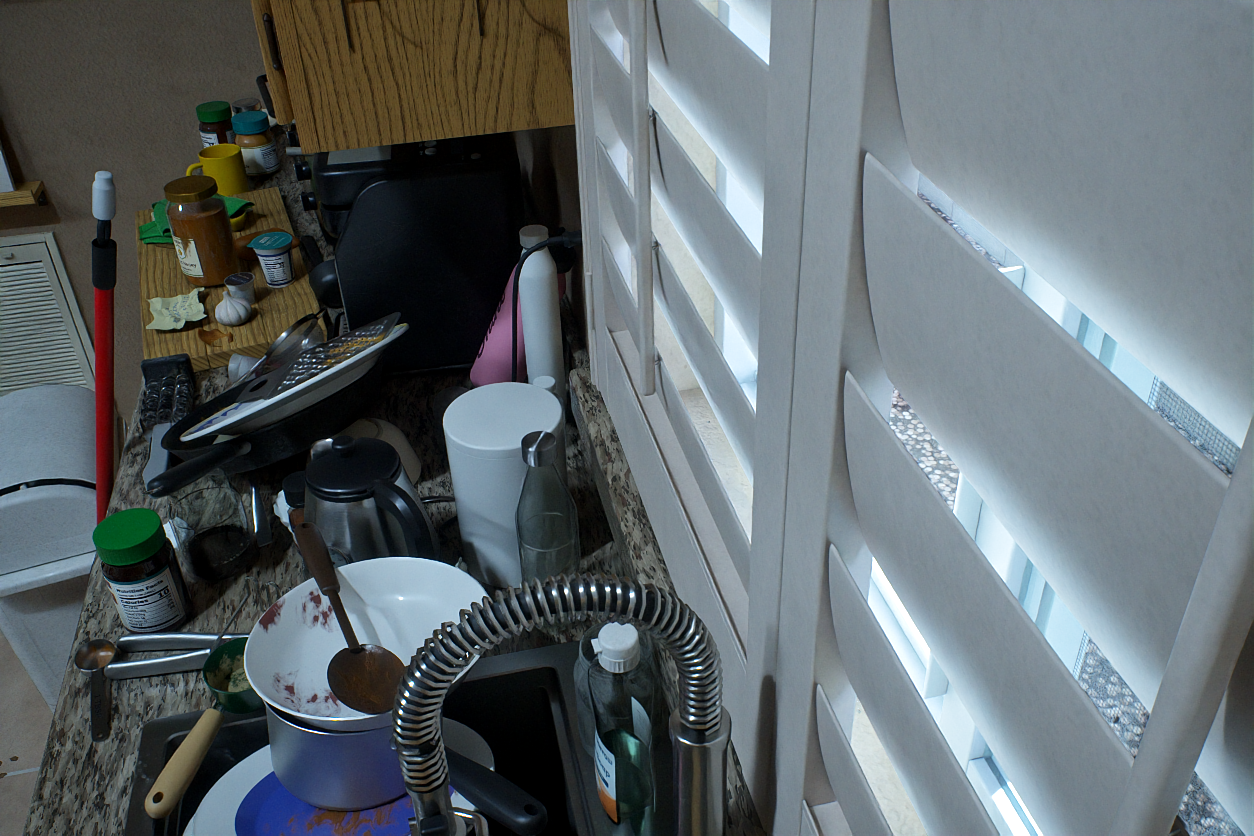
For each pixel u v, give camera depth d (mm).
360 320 1578
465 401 1231
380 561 1109
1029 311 320
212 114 2288
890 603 878
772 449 586
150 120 2638
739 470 1074
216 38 2570
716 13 979
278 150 2447
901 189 392
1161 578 284
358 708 927
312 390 1264
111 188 1283
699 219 683
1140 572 294
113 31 2516
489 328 1536
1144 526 285
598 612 571
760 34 962
